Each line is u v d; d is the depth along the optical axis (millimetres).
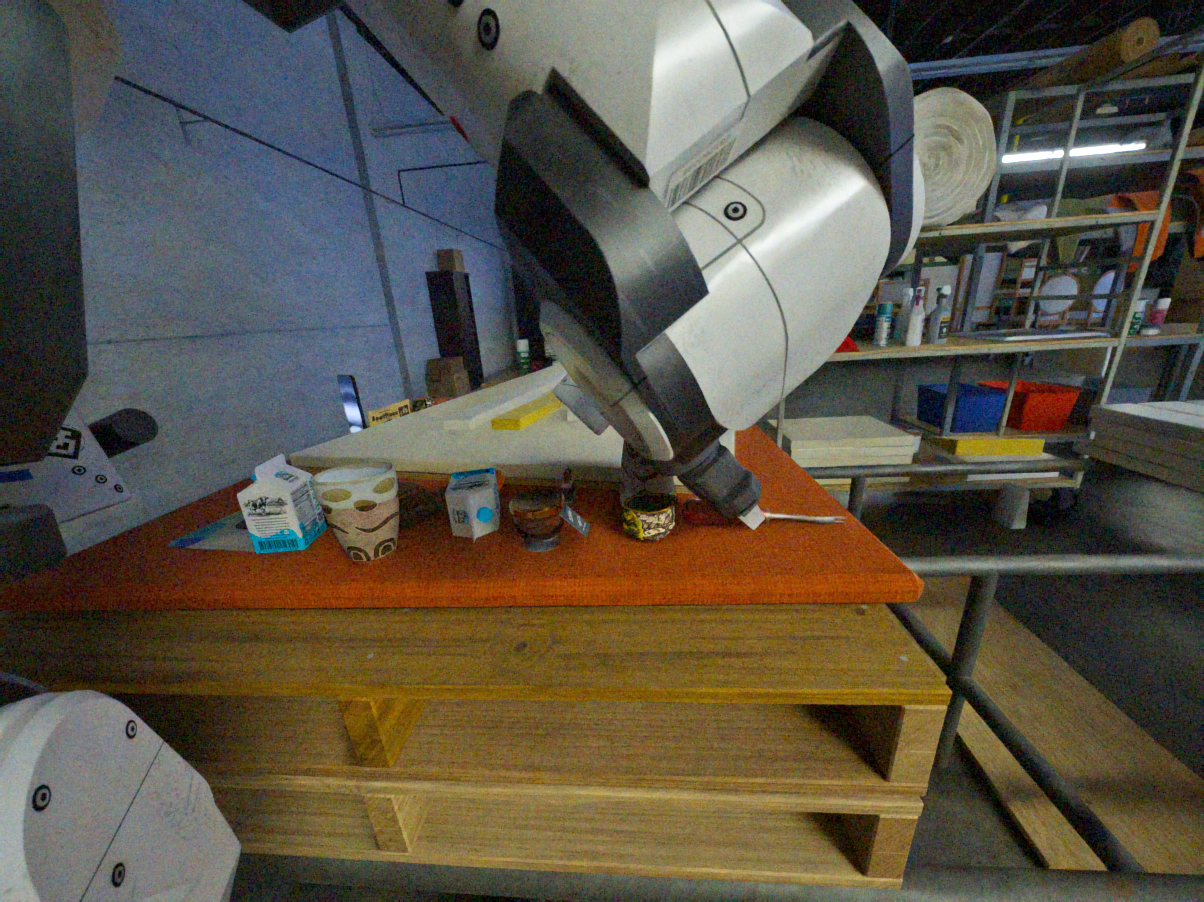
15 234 152
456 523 563
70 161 180
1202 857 861
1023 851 920
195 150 3296
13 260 151
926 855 926
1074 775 1022
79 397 2563
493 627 449
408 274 6337
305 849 469
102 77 203
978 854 921
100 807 161
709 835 456
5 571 171
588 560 494
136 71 2912
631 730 444
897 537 2144
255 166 3820
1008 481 2205
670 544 516
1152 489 2449
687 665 385
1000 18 6421
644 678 374
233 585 494
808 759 404
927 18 6231
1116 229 2431
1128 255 2960
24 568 180
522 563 497
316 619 480
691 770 401
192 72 3289
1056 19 6618
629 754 420
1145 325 2663
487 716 470
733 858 435
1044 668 1314
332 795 520
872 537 502
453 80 133
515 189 119
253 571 518
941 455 2404
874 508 2450
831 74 129
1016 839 941
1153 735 1134
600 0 104
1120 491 2451
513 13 111
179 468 3110
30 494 345
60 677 419
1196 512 2181
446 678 388
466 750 434
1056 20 6622
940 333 2145
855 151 137
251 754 445
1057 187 2210
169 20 3133
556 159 114
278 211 4053
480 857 451
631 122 107
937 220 1807
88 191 2636
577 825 473
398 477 804
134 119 2893
